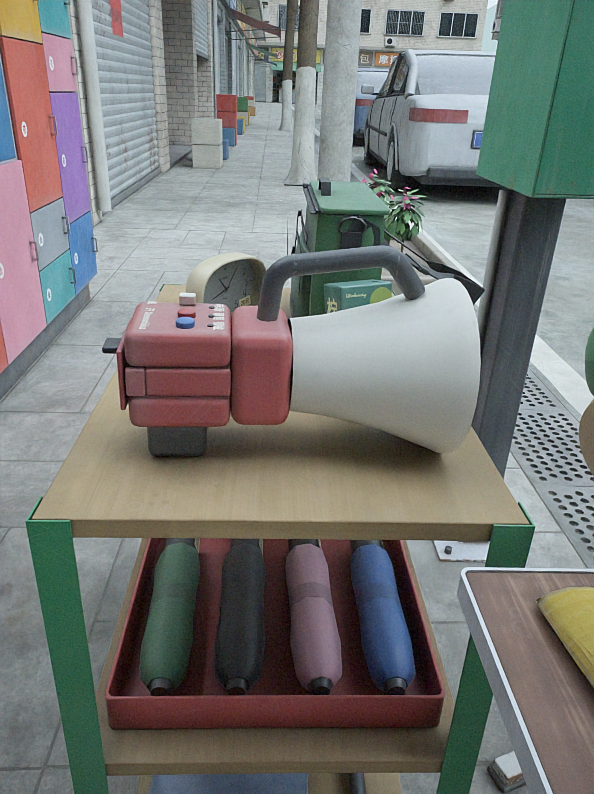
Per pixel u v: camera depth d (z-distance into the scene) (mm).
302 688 655
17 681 1139
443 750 604
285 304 935
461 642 1256
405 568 773
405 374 490
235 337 486
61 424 1989
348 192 790
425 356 486
